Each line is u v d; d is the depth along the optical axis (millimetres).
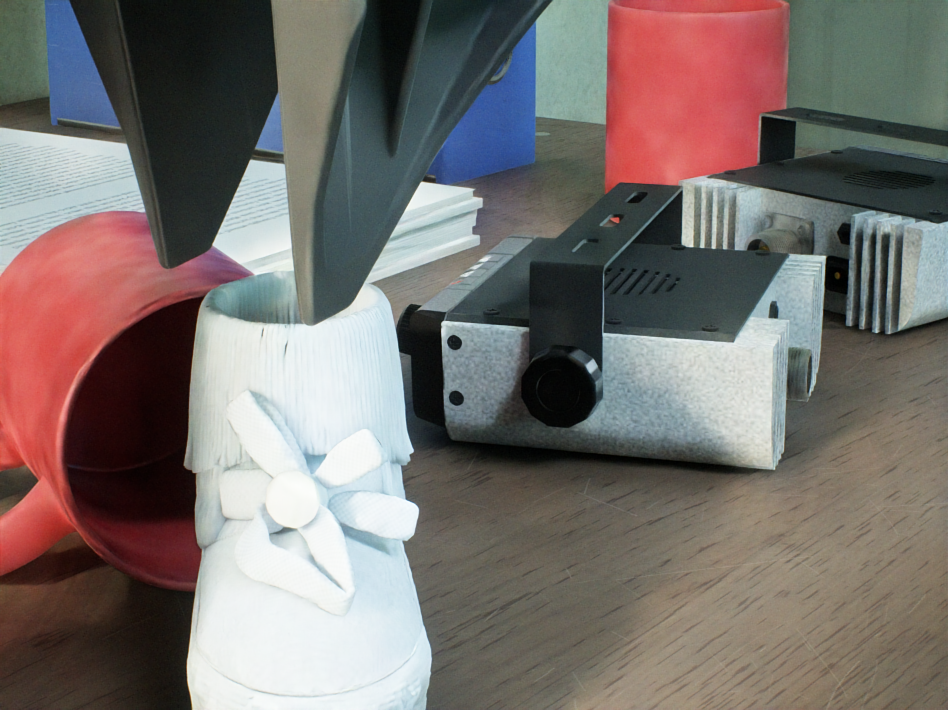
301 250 409
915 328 801
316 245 407
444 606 546
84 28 429
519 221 977
